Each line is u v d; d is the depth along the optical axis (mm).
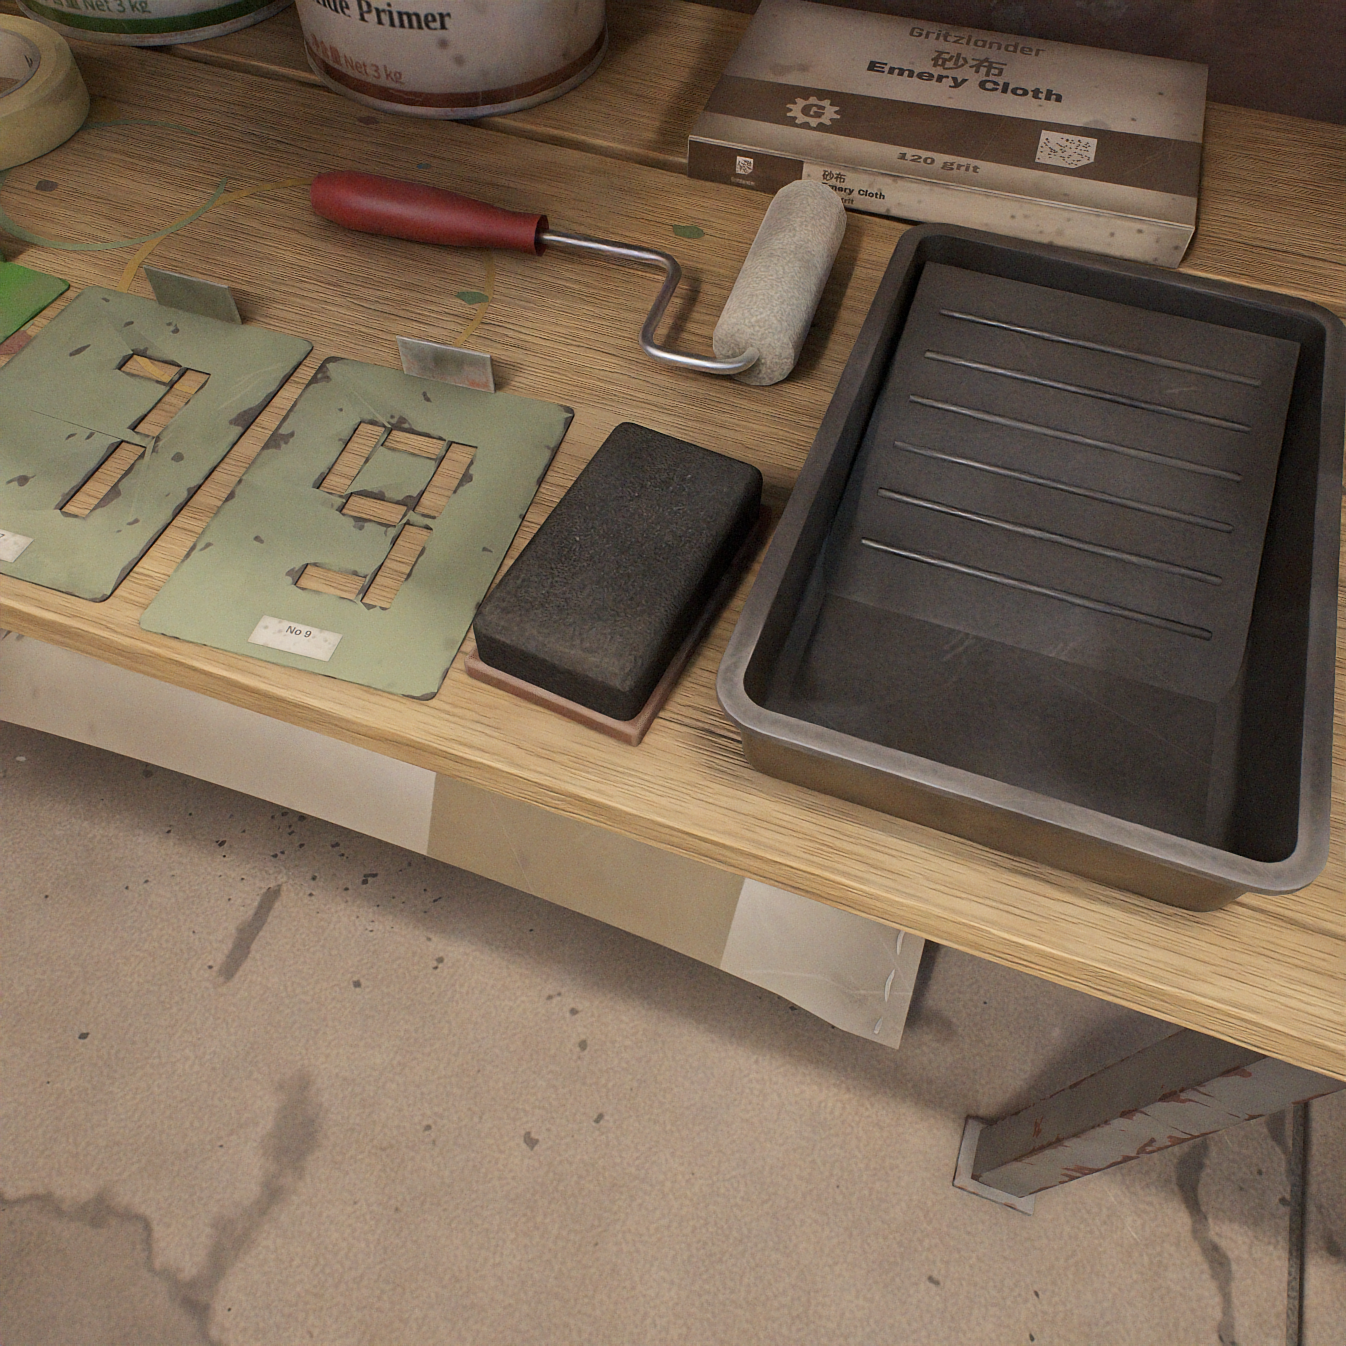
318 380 469
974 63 585
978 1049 619
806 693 382
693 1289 551
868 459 430
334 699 380
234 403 460
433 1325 540
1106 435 430
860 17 611
